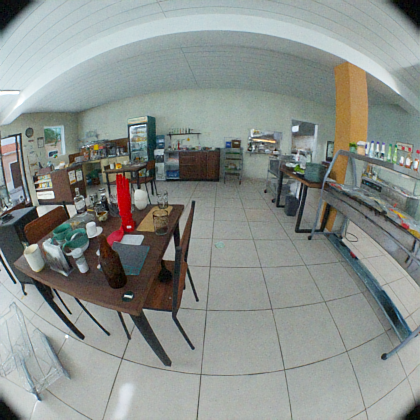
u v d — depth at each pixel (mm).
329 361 647
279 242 2032
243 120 4430
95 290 425
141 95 4136
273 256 1781
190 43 1371
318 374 588
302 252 1819
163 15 918
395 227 693
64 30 527
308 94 3418
